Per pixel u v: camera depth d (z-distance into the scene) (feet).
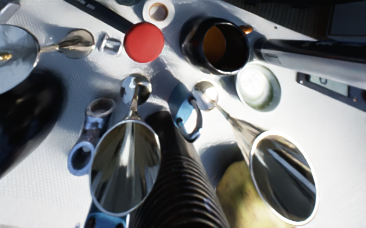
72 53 0.560
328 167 0.727
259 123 0.714
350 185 0.727
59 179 0.566
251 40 0.791
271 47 0.671
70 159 0.425
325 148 0.741
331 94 0.786
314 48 0.530
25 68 0.311
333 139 0.755
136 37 0.300
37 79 0.539
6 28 0.318
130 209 0.292
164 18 0.720
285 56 0.606
